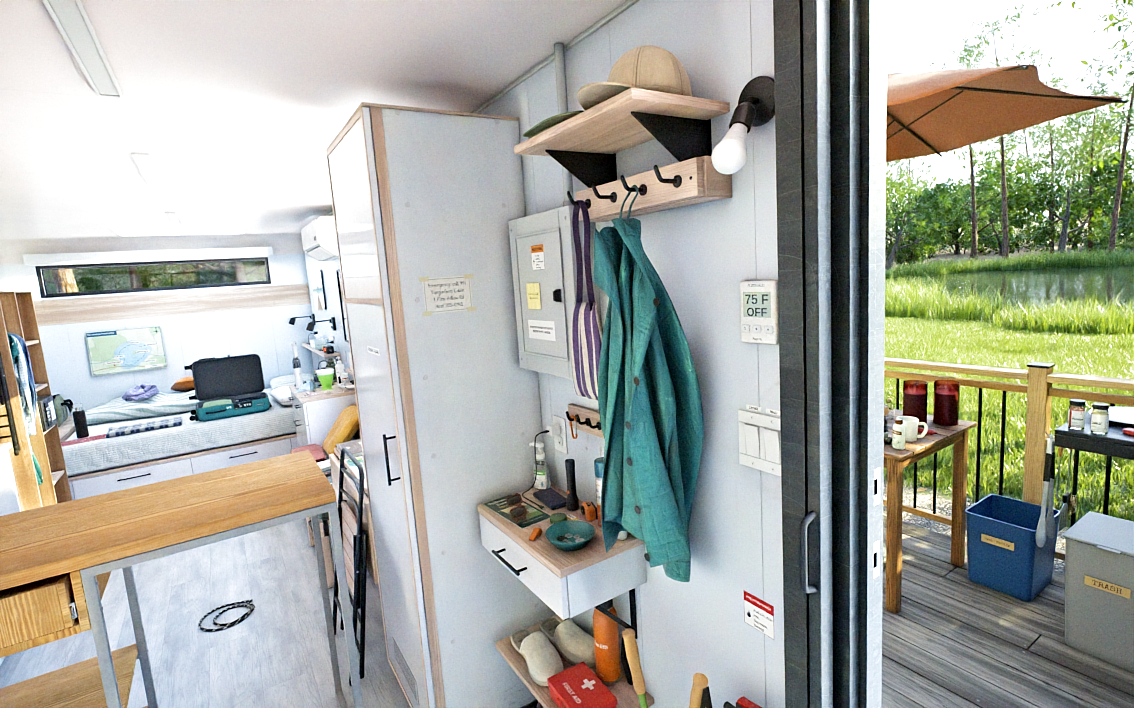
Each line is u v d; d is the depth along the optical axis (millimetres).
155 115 1769
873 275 901
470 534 1731
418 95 1756
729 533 1191
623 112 999
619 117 1030
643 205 1152
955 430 2503
